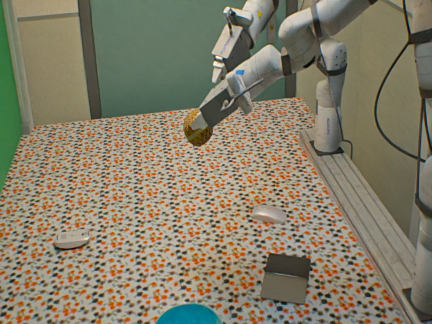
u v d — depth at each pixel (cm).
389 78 240.4
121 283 152.6
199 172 202.1
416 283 131.4
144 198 188.8
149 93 260.8
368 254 156.2
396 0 228.4
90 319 141.5
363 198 174.8
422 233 126.6
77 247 167.3
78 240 166.2
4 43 216.8
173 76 259.8
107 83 255.8
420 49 116.9
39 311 144.8
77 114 257.3
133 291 149.7
